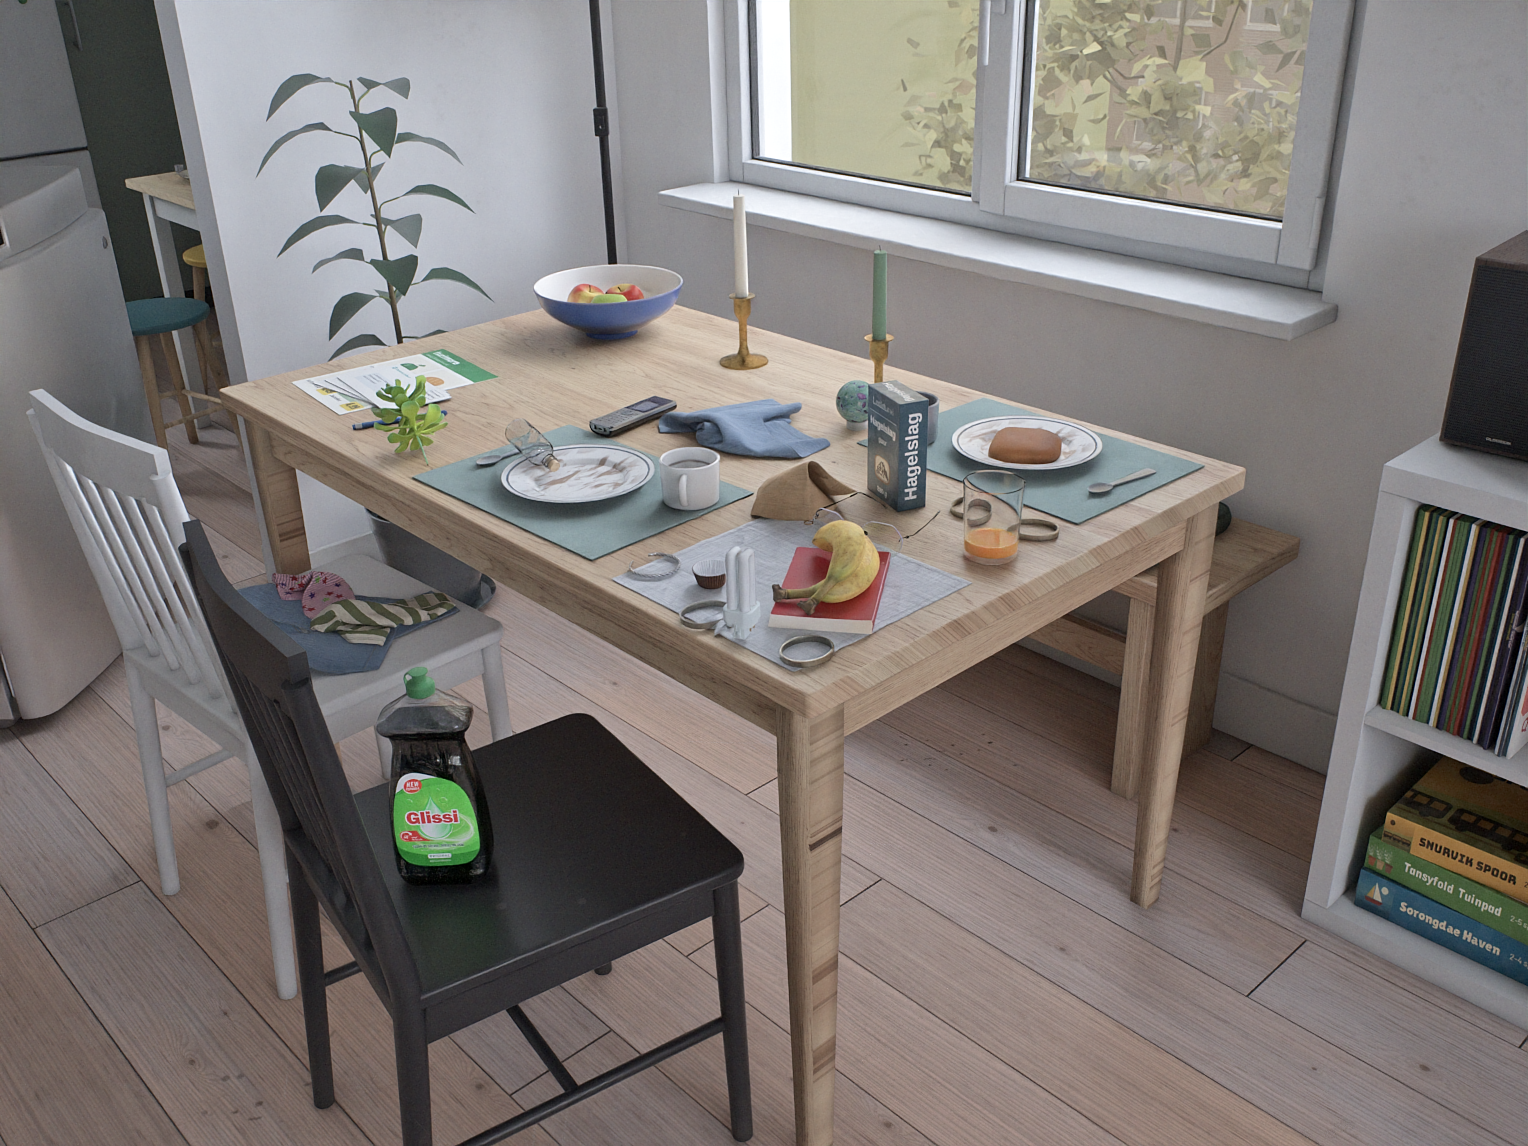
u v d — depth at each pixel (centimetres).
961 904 230.5
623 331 254.3
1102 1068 198.6
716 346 252.2
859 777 263.3
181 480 402.2
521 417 221.7
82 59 497.9
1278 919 225.4
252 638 135.4
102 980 219.5
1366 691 204.2
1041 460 196.9
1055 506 185.6
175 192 389.7
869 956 220.1
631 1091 196.9
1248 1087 194.9
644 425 217.2
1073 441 203.1
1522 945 203.9
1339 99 223.7
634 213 357.5
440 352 252.6
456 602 230.7
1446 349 220.5
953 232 282.3
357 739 279.1
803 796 155.8
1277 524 252.1
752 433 208.9
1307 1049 200.8
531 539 181.1
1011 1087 195.9
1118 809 252.5
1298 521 248.9
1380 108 216.1
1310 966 215.7
